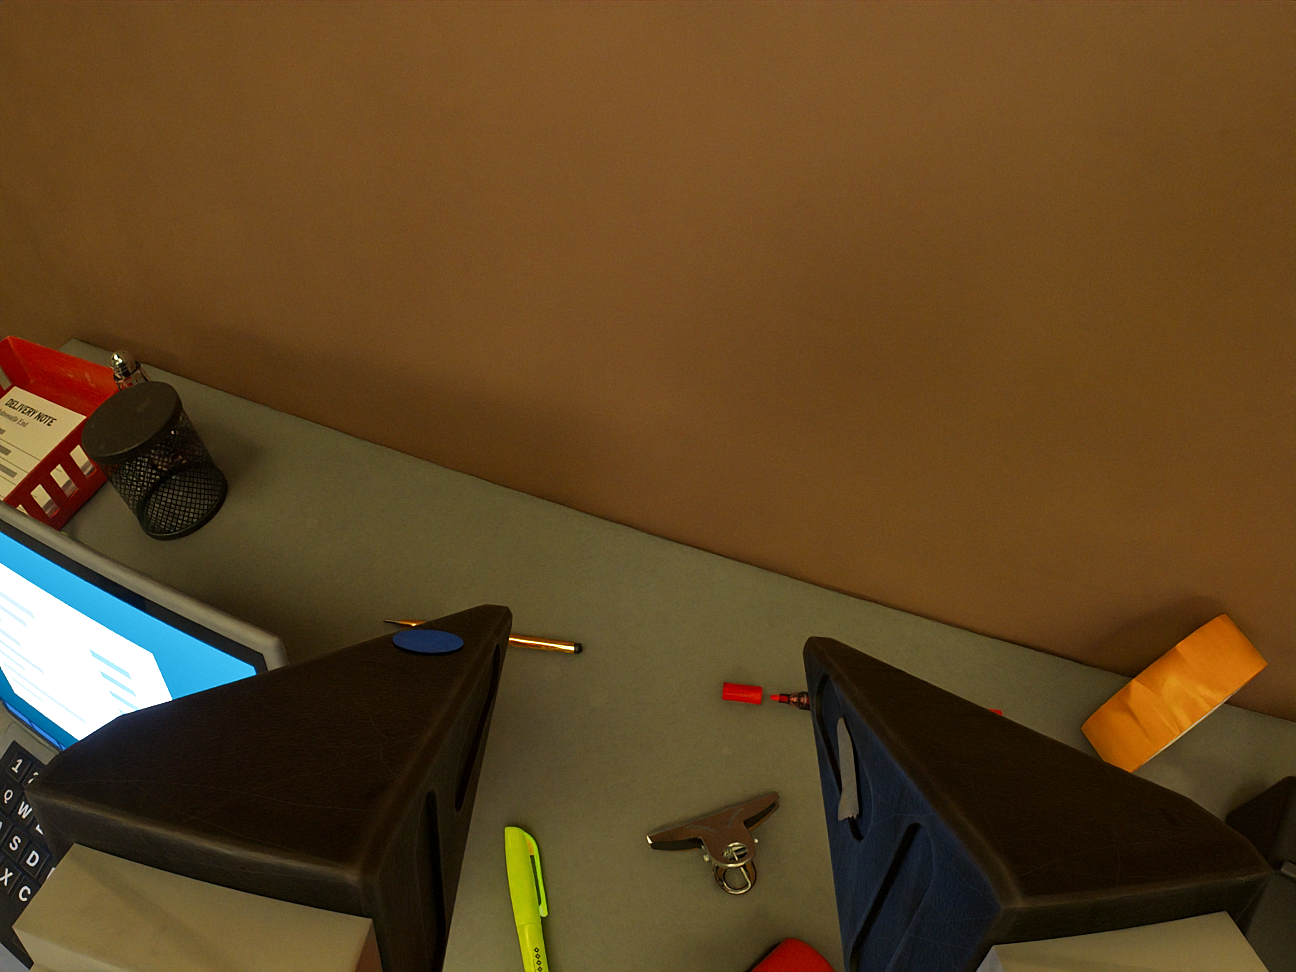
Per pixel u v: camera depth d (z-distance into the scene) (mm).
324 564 495
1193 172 232
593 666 447
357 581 486
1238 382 280
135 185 474
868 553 458
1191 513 338
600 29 285
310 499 537
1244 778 378
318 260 458
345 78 345
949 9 230
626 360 420
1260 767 381
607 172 336
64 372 596
